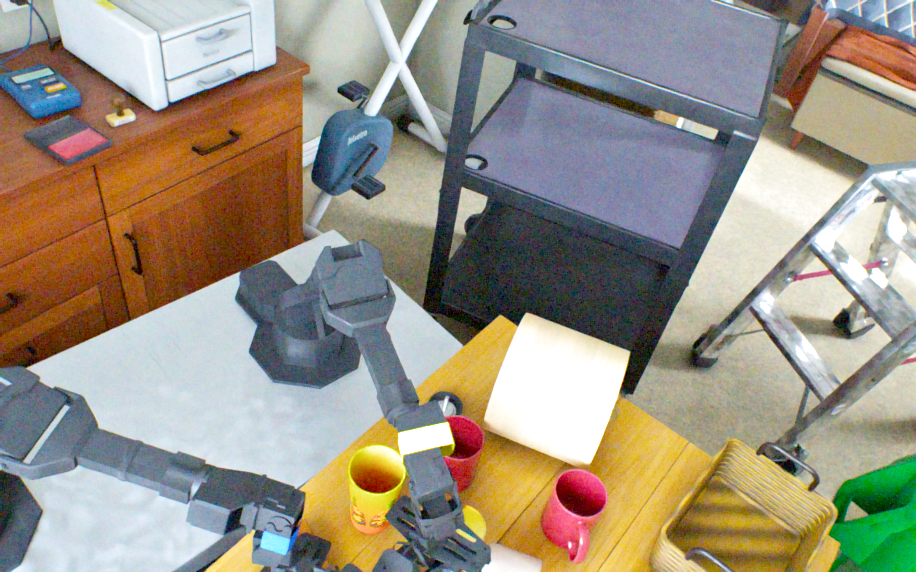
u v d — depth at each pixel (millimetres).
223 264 2178
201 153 1831
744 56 1789
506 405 1175
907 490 1402
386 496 1059
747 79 1707
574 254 2527
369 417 1371
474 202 2958
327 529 1136
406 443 963
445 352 1505
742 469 1261
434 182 3009
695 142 2225
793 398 2484
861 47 3338
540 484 1245
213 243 2096
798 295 2855
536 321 1229
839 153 3642
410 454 957
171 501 1204
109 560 1126
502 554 1065
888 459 2364
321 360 1416
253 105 1929
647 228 1901
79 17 1743
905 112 3194
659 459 1315
